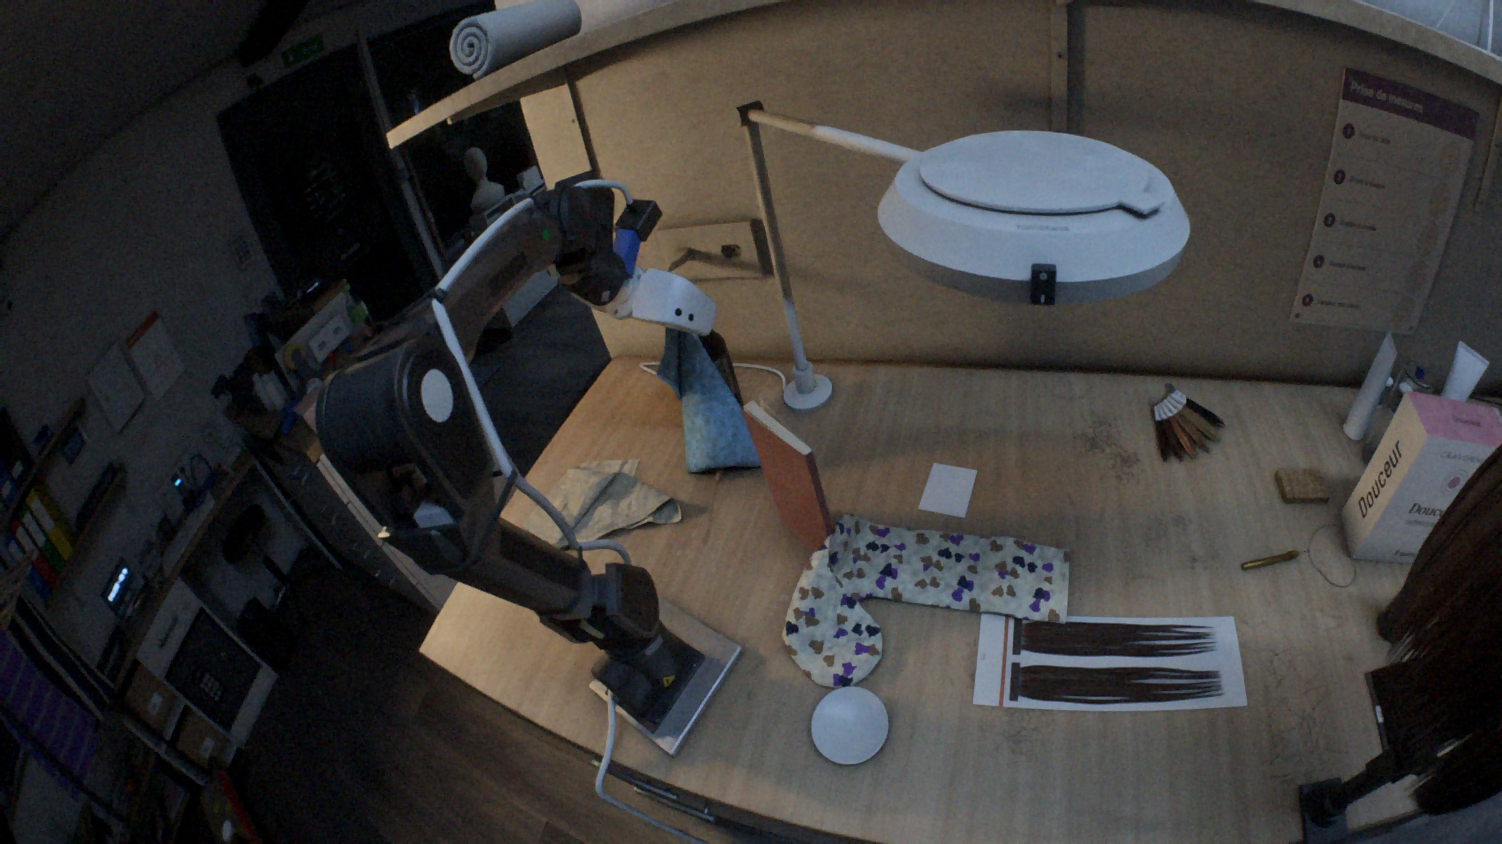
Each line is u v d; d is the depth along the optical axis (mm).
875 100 648
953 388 831
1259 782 364
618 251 557
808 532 618
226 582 1245
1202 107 560
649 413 867
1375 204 548
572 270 476
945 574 588
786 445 523
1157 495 635
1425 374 502
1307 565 518
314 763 1004
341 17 1633
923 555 609
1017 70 591
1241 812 349
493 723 1272
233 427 1357
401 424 195
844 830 403
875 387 853
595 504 713
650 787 649
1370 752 341
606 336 994
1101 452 701
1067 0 439
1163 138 598
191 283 1071
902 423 787
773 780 441
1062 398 788
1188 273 699
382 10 1905
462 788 1093
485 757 1183
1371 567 490
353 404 191
